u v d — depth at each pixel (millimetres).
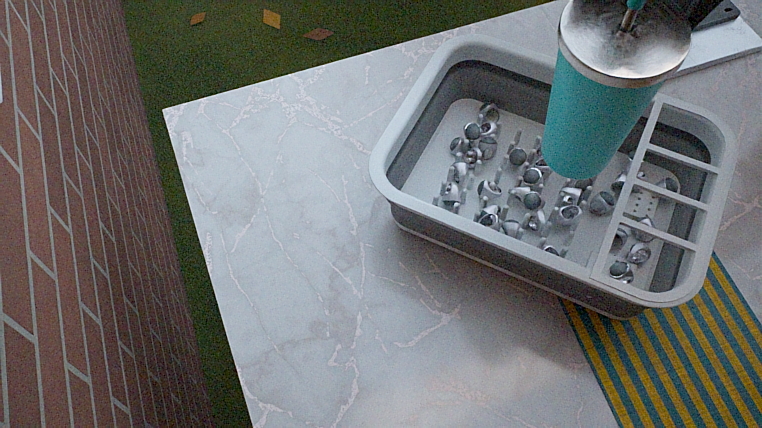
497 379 711
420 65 952
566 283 713
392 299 759
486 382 709
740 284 772
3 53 763
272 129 889
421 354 725
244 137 882
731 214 822
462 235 716
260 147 873
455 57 827
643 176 793
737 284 772
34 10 972
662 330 739
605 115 537
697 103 917
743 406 695
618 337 735
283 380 709
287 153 868
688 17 508
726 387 706
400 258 787
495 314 750
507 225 763
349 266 781
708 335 737
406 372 714
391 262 784
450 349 728
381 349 728
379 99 918
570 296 734
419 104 772
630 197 799
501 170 800
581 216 797
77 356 701
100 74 1368
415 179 826
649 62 488
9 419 504
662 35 499
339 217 817
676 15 508
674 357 723
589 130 563
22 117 761
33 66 874
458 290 766
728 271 781
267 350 726
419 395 701
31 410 548
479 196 813
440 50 811
